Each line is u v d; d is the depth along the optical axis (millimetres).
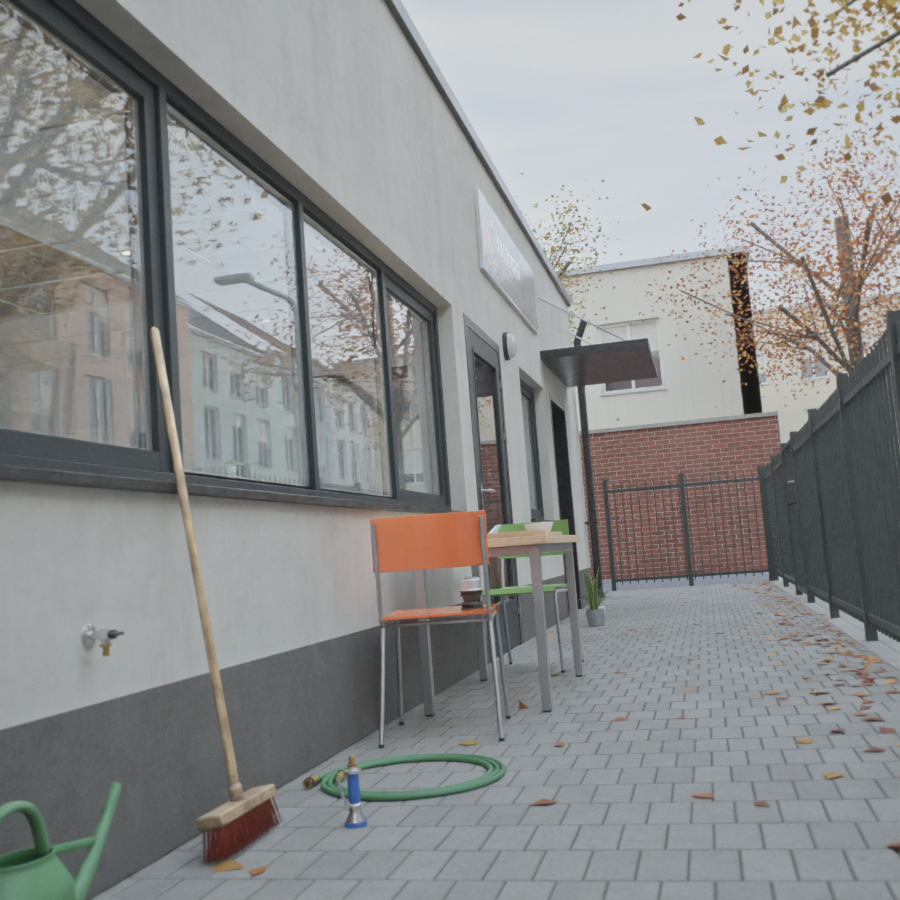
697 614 8726
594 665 5623
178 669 2588
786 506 10693
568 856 2197
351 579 3906
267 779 3025
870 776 2689
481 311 6946
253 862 2326
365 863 2254
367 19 4887
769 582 13198
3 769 1925
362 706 3887
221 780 2750
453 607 4043
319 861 2295
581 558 11096
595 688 4750
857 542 5819
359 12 4765
